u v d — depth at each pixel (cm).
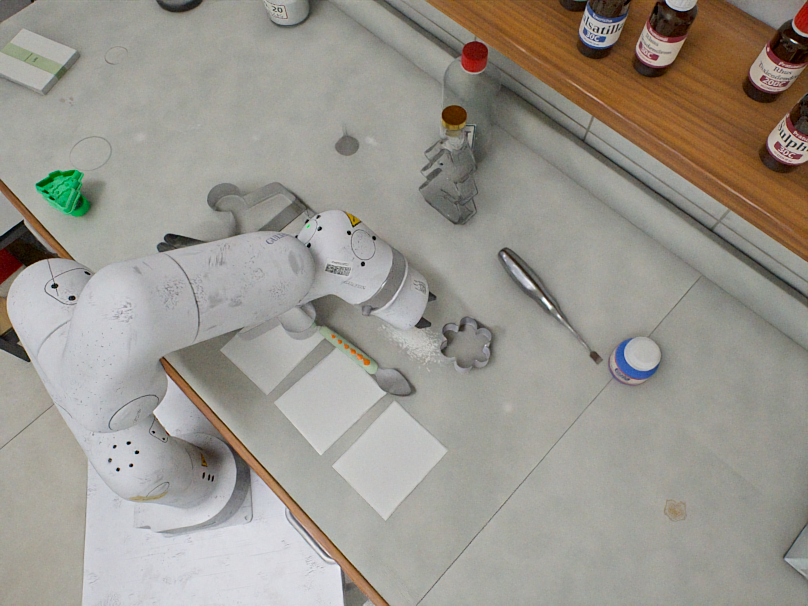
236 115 93.5
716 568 67.8
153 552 86.8
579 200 86.4
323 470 72.8
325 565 85.6
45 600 146.2
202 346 79.2
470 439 73.8
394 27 93.4
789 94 50.6
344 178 88.7
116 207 87.6
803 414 74.1
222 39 99.6
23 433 161.8
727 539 68.9
